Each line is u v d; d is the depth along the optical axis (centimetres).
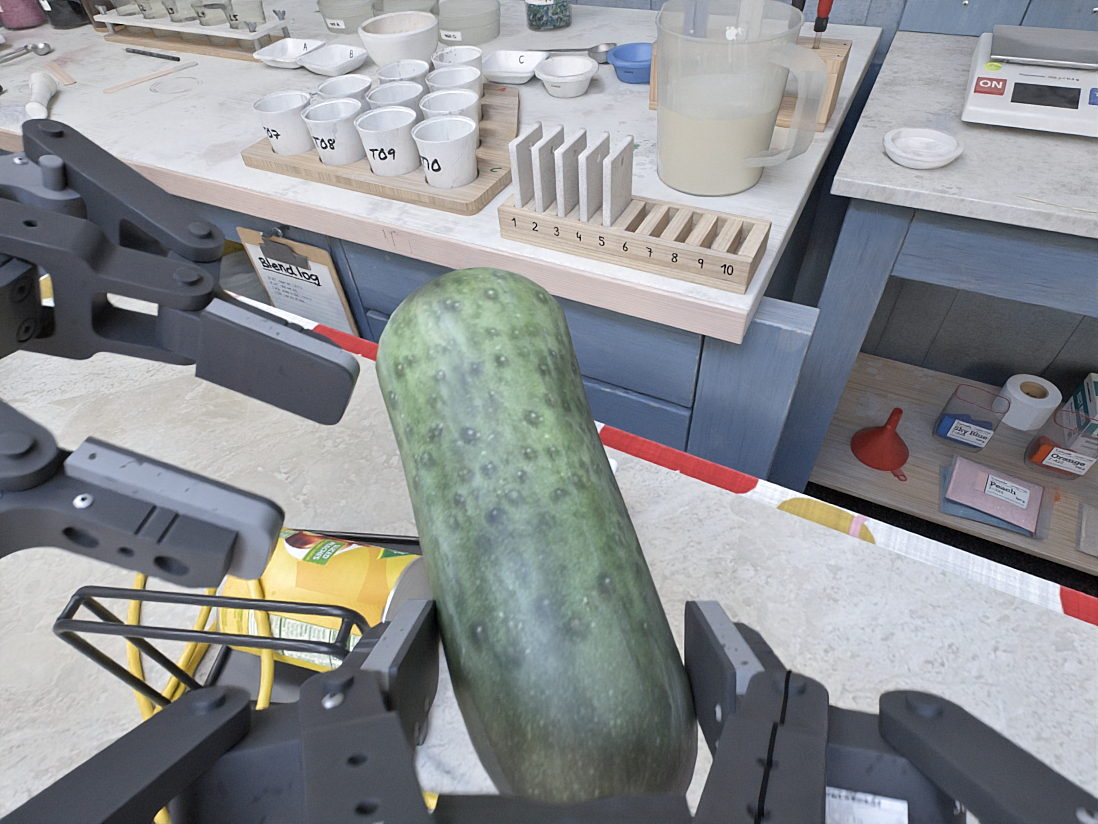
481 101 79.9
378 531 46.2
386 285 75.7
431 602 14.2
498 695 12.5
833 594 40.6
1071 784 7.7
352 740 7.9
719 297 51.4
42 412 57.3
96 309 15.0
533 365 15.1
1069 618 38.6
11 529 11.0
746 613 40.1
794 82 81.6
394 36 84.8
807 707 9.5
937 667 37.1
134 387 58.9
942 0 87.8
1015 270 64.9
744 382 59.4
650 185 65.1
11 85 100.8
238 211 73.6
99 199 16.1
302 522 47.1
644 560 14.8
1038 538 93.5
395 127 68.8
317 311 83.9
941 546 42.7
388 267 73.2
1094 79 66.1
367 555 36.6
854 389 116.7
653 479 47.9
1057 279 63.6
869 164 65.3
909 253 68.8
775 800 6.7
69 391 59.1
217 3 125.0
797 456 96.4
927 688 36.4
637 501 46.6
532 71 84.3
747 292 51.6
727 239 51.5
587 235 54.7
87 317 14.7
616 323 62.1
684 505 46.1
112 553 11.7
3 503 10.6
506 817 7.3
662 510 45.9
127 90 95.7
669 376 63.6
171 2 132.5
